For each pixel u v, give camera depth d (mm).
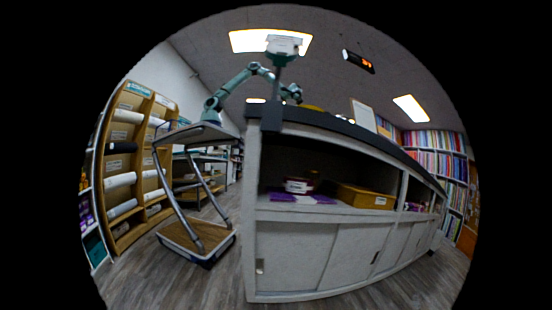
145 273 485
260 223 458
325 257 538
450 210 998
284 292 577
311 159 812
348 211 431
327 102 2703
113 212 431
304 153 797
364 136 346
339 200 572
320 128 346
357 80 1350
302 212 416
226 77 1714
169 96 982
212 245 877
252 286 492
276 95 341
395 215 476
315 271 558
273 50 224
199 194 1928
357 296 631
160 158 1304
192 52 552
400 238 605
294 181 487
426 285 421
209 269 797
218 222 1575
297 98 573
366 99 1891
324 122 326
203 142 976
